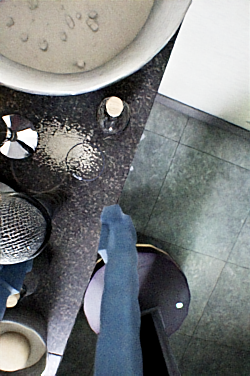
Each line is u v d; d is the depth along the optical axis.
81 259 0.314
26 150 0.276
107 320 0.097
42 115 0.275
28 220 0.134
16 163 0.283
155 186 1.136
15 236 0.127
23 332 0.295
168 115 1.073
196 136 1.102
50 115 0.275
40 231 0.140
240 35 0.489
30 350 0.300
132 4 0.244
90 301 0.949
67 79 0.242
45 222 0.150
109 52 0.256
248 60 0.559
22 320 0.282
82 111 0.277
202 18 0.480
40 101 0.271
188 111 1.023
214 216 1.189
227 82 0.691
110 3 0.237
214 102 0.861
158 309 0.971
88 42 0.247
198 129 1.096
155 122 1.075
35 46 0.248
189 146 1.109
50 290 0.320
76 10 0.234
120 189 0.299
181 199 1.158
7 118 0.268
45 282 0.317
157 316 0.930
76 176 0.286
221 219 1.195
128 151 0.290
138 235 1.180
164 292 0.965
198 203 1.169
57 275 0.316
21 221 0.129
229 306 1.304
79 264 0.316
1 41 0.244
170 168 1.123
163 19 0.227
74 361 1.303
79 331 1.267
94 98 0.275
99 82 0.219
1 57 0.242
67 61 0.256
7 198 0.139
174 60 0.675
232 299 1.296
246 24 0.455
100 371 0.081
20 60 0.252
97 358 0.085
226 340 1.348
